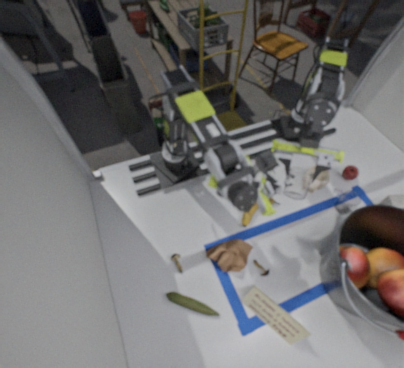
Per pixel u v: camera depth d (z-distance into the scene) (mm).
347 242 880
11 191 409
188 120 553
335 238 696
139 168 1054
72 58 2990
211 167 541
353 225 787
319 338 723
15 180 433
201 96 584
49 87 2671
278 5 3927
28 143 540
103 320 620
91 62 2948
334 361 695
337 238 662
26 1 2995
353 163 1092
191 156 1062
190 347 706
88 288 601
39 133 627
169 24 2253
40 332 364
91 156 2148
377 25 3504
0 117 468
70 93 2619
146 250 861
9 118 498
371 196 1000
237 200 515
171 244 874
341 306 745
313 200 984
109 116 2427
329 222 933
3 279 327
